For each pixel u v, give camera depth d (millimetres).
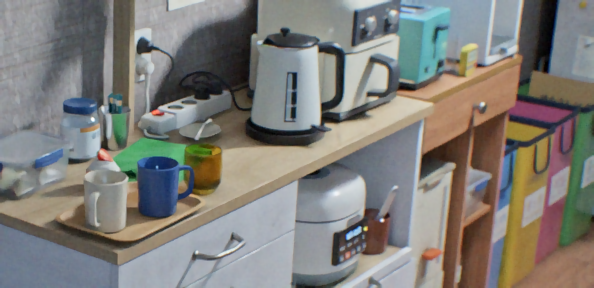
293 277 3083
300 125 2889
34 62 2744
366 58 3056
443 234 3633
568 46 4626
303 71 2860
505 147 4072
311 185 3044
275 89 2873
